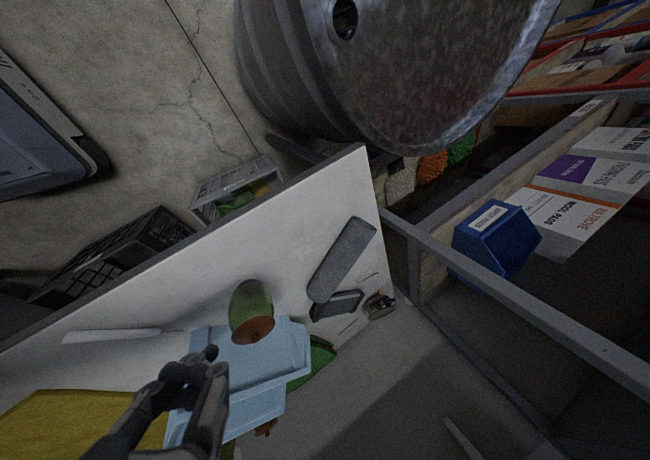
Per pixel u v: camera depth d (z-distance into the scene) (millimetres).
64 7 573
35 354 222
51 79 623
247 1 369
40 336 215
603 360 208
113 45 647
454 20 307
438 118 399
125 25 639
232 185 773
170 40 700
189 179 943
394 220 478
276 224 292
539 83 895
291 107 493
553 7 368
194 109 825
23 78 554
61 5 569
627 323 489
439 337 600
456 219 437
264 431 472
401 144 356
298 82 346
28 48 578
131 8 628
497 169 493
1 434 244
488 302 624
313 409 575
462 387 504
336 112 324
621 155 507
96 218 849
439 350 576
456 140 424
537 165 517
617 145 525
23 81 550
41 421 263
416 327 641
